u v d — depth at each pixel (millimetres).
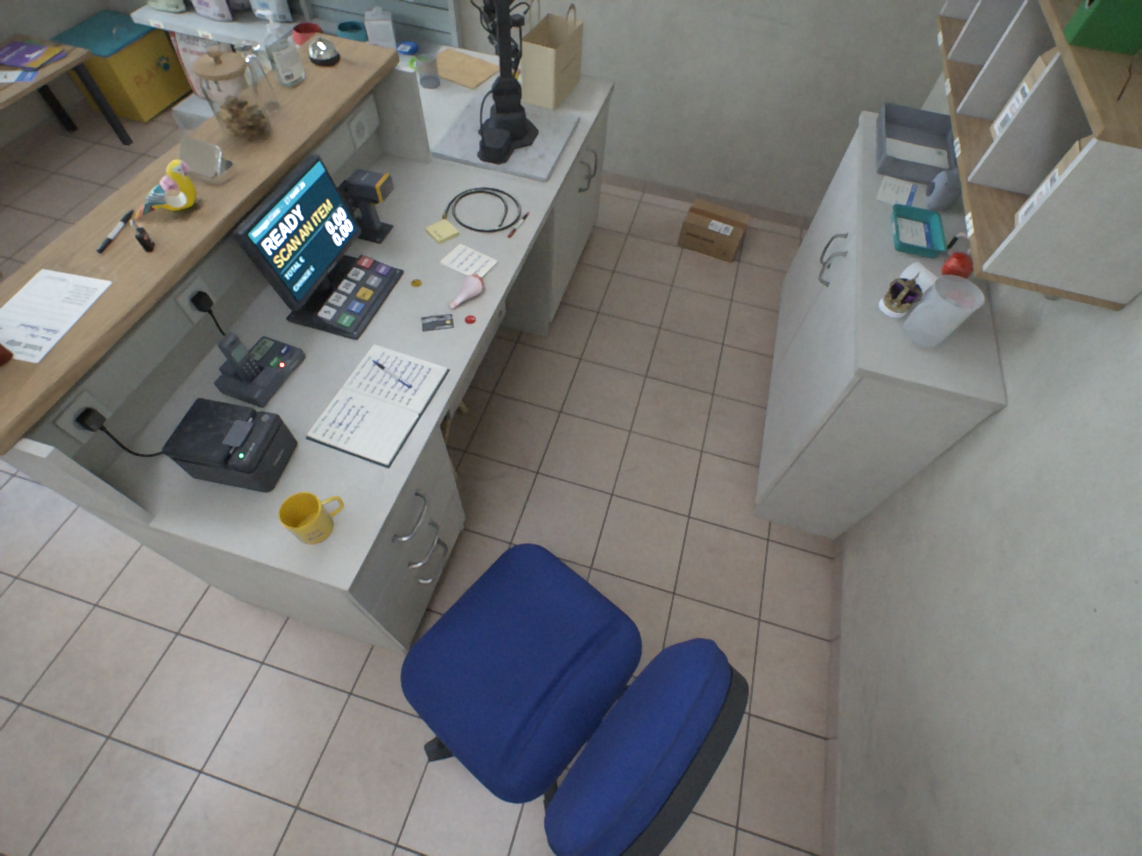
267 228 1277
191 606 1808
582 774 983
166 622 1777
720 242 2805
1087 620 947
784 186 2906
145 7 2818
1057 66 1034
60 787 1532
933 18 2196
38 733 1596
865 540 1839
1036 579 1081
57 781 1539
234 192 1266
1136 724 820
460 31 2725
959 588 1301
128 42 2980
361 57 1629
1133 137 838
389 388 1383
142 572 1856
